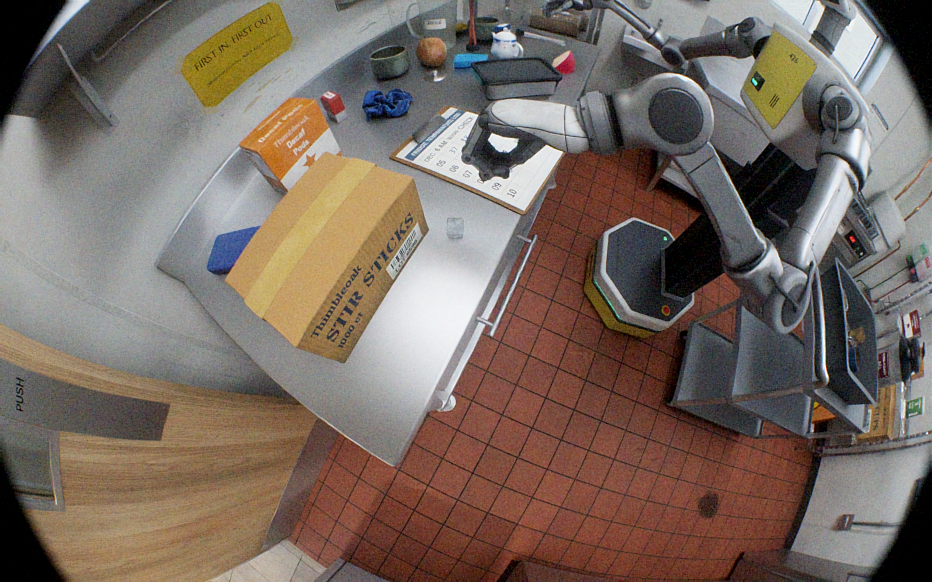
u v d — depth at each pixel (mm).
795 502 676
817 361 351
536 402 1192
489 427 1163
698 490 933
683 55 558
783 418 595
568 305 1345
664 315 1040
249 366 816
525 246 1470
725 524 803
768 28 181
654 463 1033
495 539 965
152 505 231
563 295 1365
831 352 301
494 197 487
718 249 713
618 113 186
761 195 491
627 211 1538
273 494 737
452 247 457
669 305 1054
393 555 937
